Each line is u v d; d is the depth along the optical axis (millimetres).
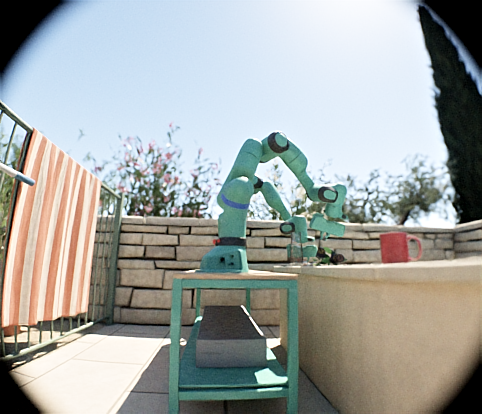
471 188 4378
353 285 761
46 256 1165
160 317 2058
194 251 2193
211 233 2247
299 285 1276
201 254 2194
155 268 2156
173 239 2201
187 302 2105
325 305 955
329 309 918
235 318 1251
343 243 2348
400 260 684
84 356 1211
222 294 2144
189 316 2082
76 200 1447
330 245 2333
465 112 4577
